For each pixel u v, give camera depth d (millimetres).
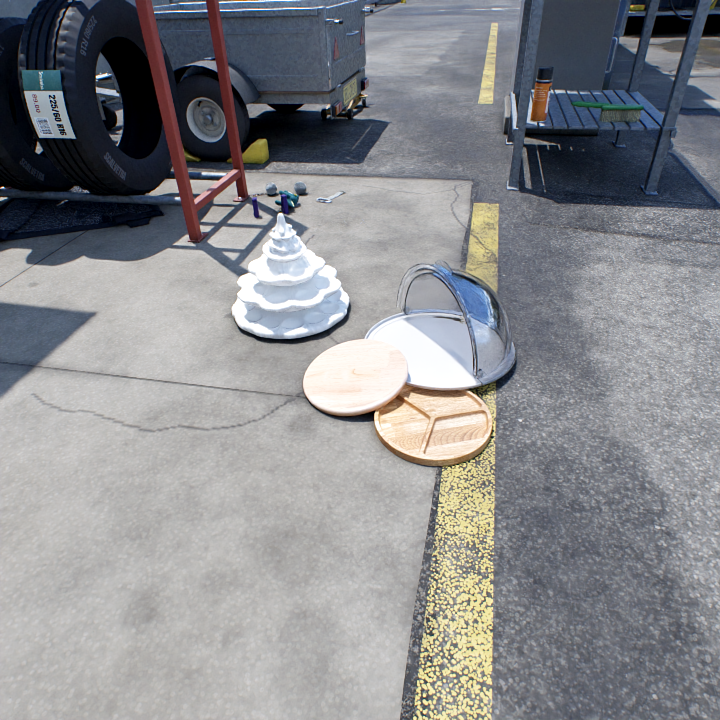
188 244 1978
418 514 970
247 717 714
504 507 978
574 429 1135
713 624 795
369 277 1720
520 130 2228
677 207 2114
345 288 1666
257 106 3993
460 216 2112
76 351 1431
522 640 785
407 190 2378
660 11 6591
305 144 3073
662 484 1009
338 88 2858
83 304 1638
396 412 1182
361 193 2366
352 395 1198
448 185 2414
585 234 1940
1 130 1882
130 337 1479
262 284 1489
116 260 1886
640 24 7182
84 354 1419
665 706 710
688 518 946
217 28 1985
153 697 738
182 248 1950
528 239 1921
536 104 2208
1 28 1855
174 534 952
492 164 2652
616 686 732
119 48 2158
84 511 1000
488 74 4813
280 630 807
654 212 2080
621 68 4830
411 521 958
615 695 723
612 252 1814
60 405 1251
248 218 2168
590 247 1851
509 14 10343
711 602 822
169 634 807
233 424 1179
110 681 756
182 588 867
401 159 2771
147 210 2241
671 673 743
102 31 1782
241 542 934
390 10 12469
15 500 1026
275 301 1441
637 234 1919
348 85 3044
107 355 1411
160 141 2185
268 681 749
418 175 2550
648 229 1952
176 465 1086
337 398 1201
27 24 1700
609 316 1490
